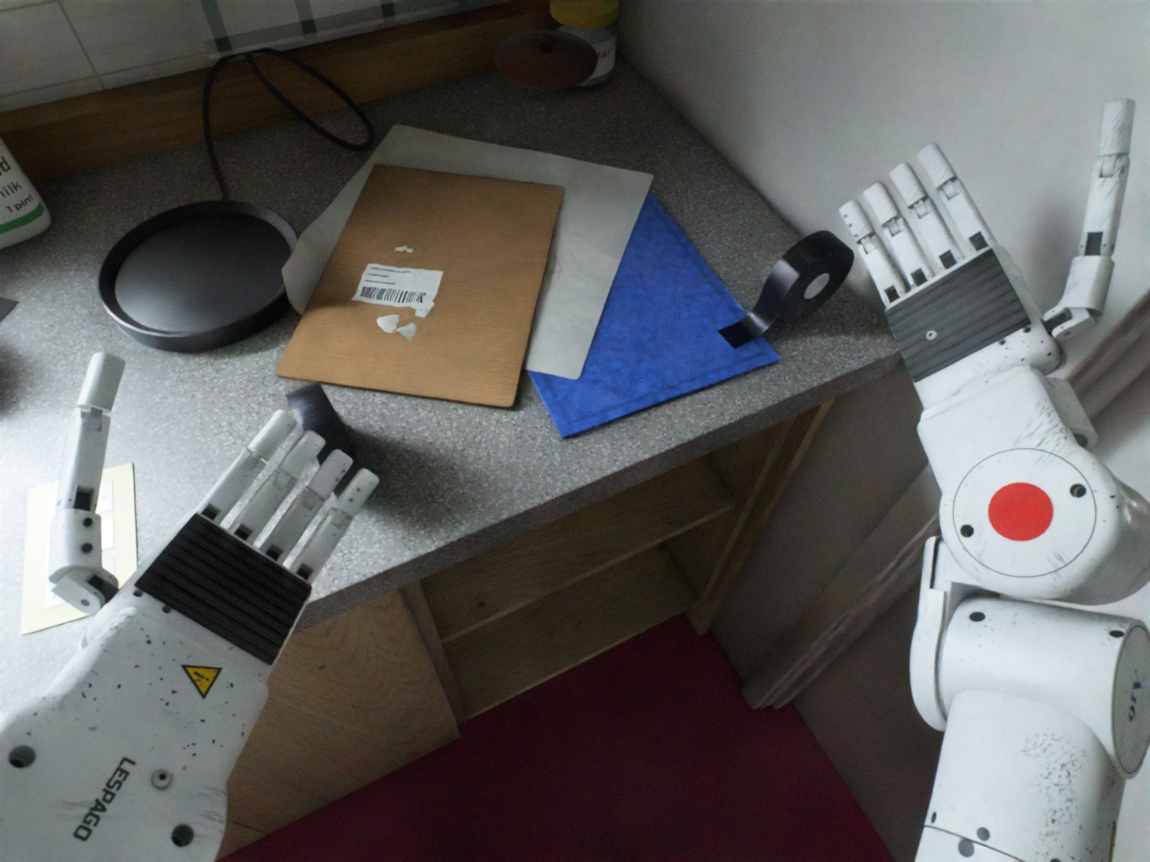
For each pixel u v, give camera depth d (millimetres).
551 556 975
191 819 244
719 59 797
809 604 1057
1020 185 540
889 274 507
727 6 755
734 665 1410
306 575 422
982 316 445
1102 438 618
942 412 411
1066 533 351
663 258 737
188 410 622
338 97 859
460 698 1093
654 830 1256
